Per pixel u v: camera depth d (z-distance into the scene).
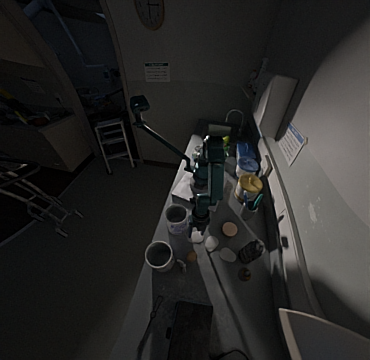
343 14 0.380
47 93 1.616
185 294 0.457
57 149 1.649
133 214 1.660
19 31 1.222
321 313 0.279
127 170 2.209
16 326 0.903
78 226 1.457
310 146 0.439
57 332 0.870
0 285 1.046
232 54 1.072
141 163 2.340
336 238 0.283
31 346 0.848
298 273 0.349
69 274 1.095
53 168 2.144
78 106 1.753
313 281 0.317
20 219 1.442
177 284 0.482
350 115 0.293
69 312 0.926
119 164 2.306
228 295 0.457
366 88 0.276
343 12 0.382
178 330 0.319
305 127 0.474
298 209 0.467
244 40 0.975
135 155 2.504
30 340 0.862
